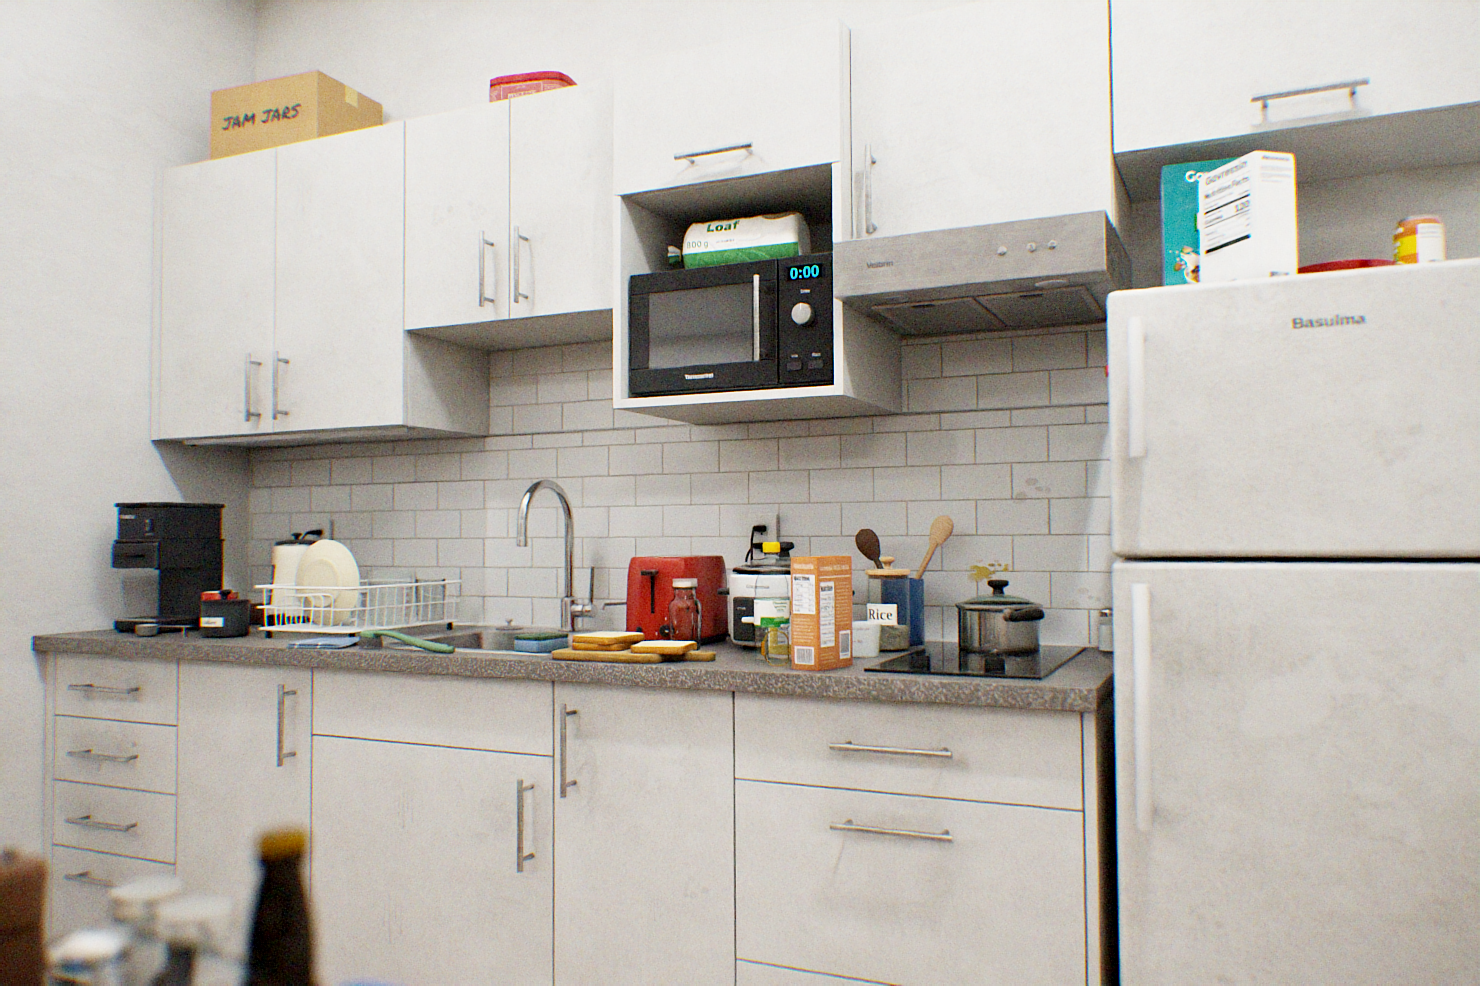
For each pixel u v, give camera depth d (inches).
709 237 91.35
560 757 79.74
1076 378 89.95
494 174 99.22
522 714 83.28
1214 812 61.92
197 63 123.09
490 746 84.40
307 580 103.40
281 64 128.69
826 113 83.81
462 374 110.55
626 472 107.18
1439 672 57.70
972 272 76.58
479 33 116.86
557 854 81.58
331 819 90.72
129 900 31.46
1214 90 74.54
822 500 98.71
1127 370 64.63
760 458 101.35
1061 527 90.05
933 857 69.99
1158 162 79.00
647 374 90.51
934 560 94.32
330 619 102.76
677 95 89.22
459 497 115.43
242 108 114.83
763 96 86.04
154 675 99.95
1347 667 59.45
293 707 92.86
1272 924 60.53
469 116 100.61
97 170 112.11
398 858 87.71
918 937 70.22
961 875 69.22
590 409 109.12
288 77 112.69
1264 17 73.41
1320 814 59.75
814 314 84.42
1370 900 58.65
